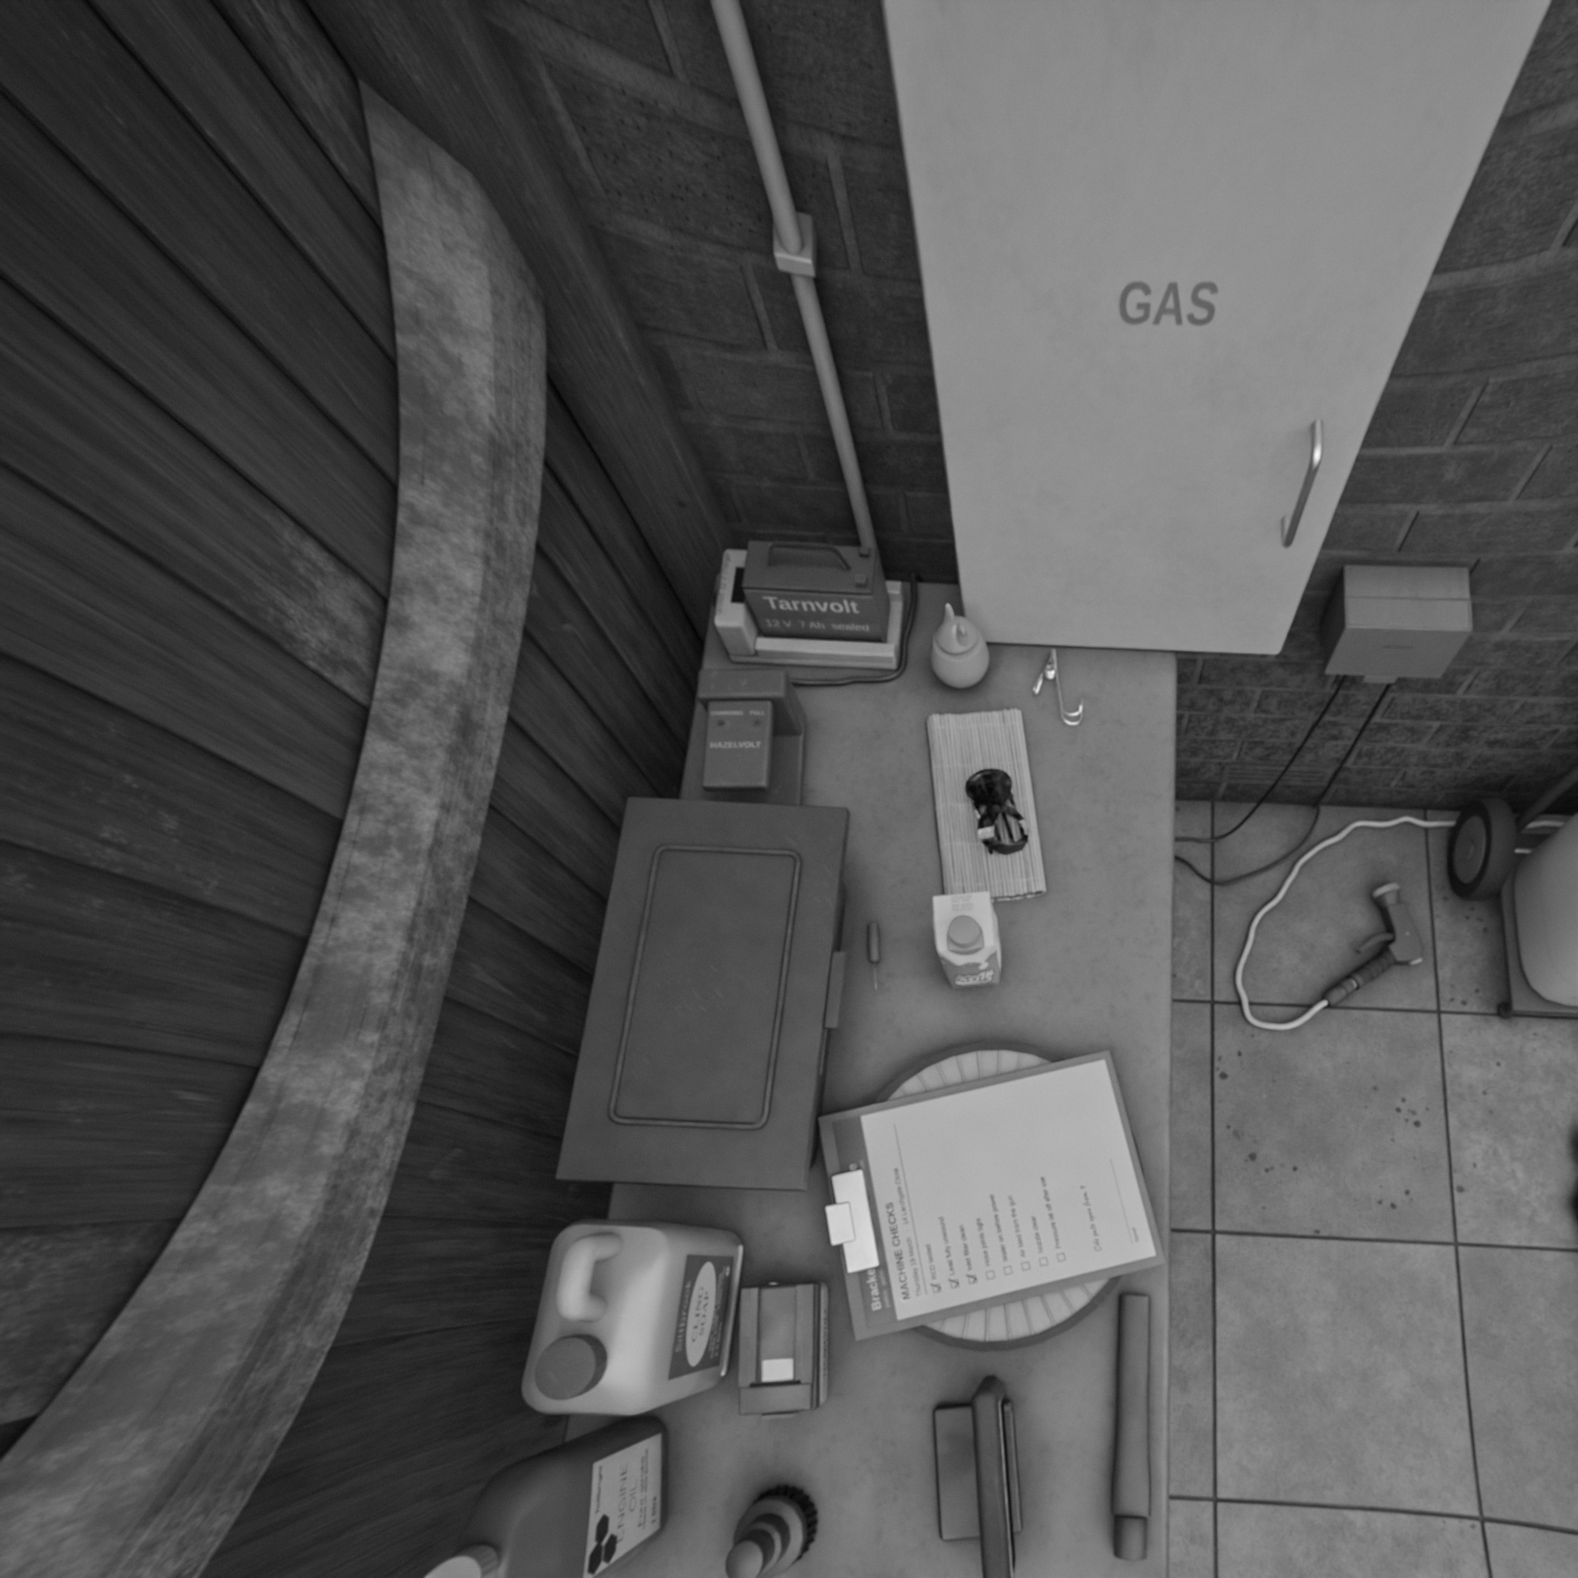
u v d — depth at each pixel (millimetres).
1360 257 724
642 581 1227
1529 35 662
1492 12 653
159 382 703
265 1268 675
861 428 1104
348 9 883
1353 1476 1557
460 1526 964
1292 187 691
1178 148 675
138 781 649
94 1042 631
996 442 857
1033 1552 860
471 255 907
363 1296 805
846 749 1089
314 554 766
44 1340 639
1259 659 1469
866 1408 892
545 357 964
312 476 773
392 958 741
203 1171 680
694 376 1066
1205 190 690
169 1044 654
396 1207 823
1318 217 704
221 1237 673
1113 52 647
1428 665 1311
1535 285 973
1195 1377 1597
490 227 928
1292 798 1877
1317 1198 1683
